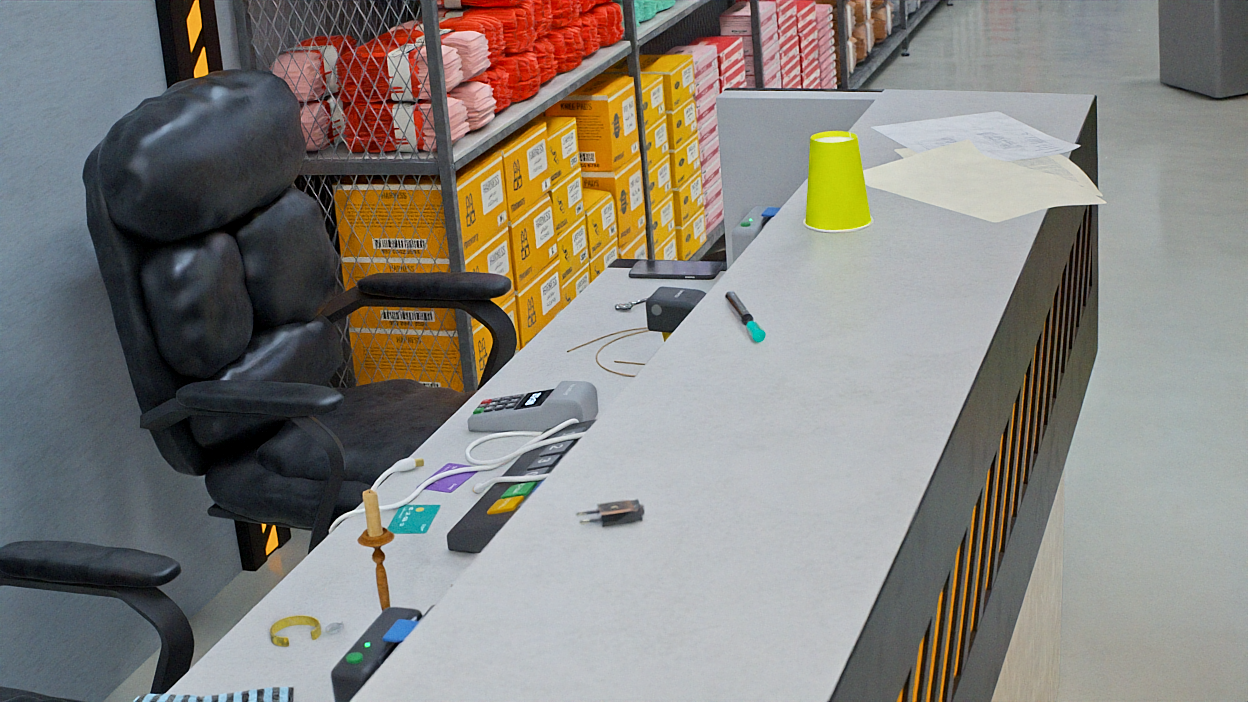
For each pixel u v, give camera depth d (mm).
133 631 3834
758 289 2281
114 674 3777
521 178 4371
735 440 1878
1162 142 6767
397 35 4156
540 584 1639
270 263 3572
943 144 2812
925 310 2166
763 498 1752
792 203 2595
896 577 1621
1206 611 3640
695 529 1707
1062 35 8570
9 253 3377
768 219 3156
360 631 2266
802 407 1938
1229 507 4039
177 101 3342
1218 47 7193
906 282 2259
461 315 4118
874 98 3121
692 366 2070
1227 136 6791
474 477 2643
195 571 4043
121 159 3260
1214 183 6252
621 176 4988
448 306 3716
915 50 8454
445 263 4121
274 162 3498
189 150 3304
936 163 2701
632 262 3441
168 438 3466
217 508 3513
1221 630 3566
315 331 3677
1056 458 2697
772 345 2106
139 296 3386
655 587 1614
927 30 8846
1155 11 8985
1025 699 2968
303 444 3454
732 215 3286
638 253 5149
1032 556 2502
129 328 3396
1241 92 7305
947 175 2655
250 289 3564
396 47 4059
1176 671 3450
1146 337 5002
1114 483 4208
